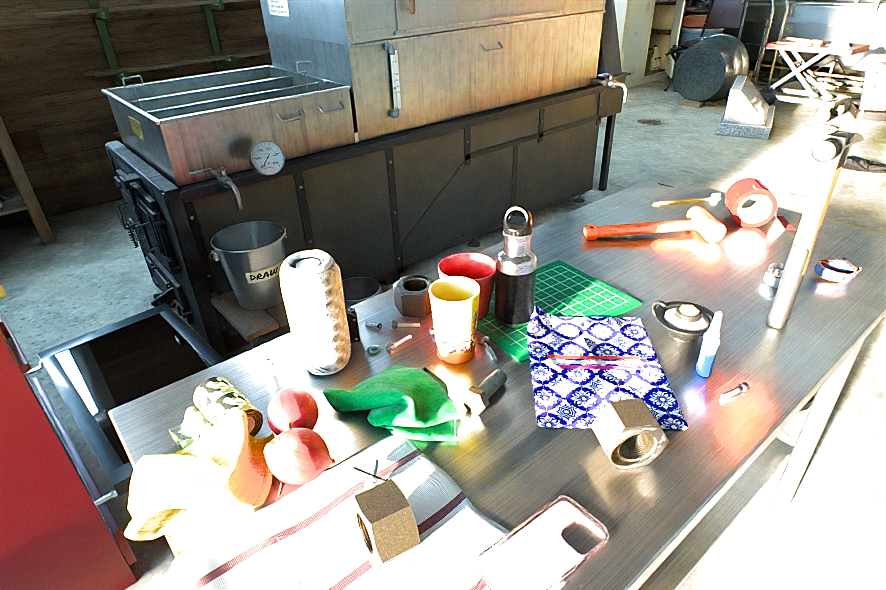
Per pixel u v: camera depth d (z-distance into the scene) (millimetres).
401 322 1027
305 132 2262
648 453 714
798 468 1540
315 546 640
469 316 869
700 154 4465
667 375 875
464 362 919
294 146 2255
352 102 2367
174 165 1989
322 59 2428
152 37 3777
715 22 6251
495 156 2998
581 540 636
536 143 3172
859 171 4021
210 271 2204
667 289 1094
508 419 805
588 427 783
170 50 3873
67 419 2083
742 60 5577
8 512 1220
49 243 3427
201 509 671
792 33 6771
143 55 3782
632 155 4500
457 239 3057
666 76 7081
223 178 1977
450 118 2721
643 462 719
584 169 3568
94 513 1363
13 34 3319
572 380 871
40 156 3631
